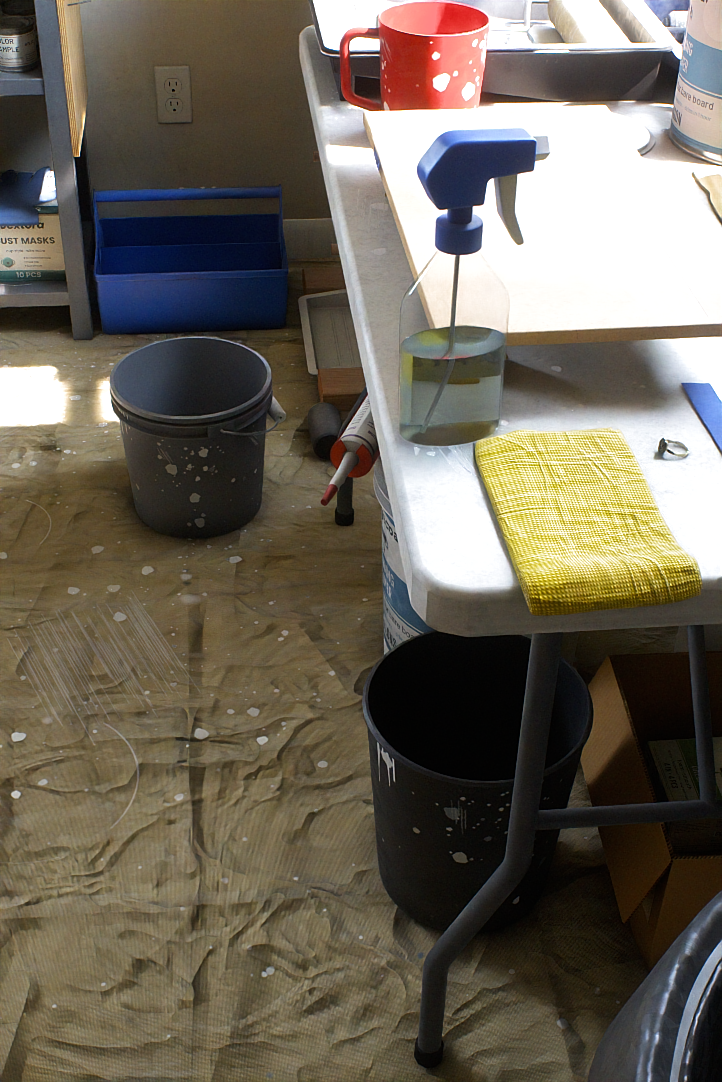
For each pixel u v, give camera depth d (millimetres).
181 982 1586
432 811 1500
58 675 1977
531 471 1065
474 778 1764
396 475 1076
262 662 2008
